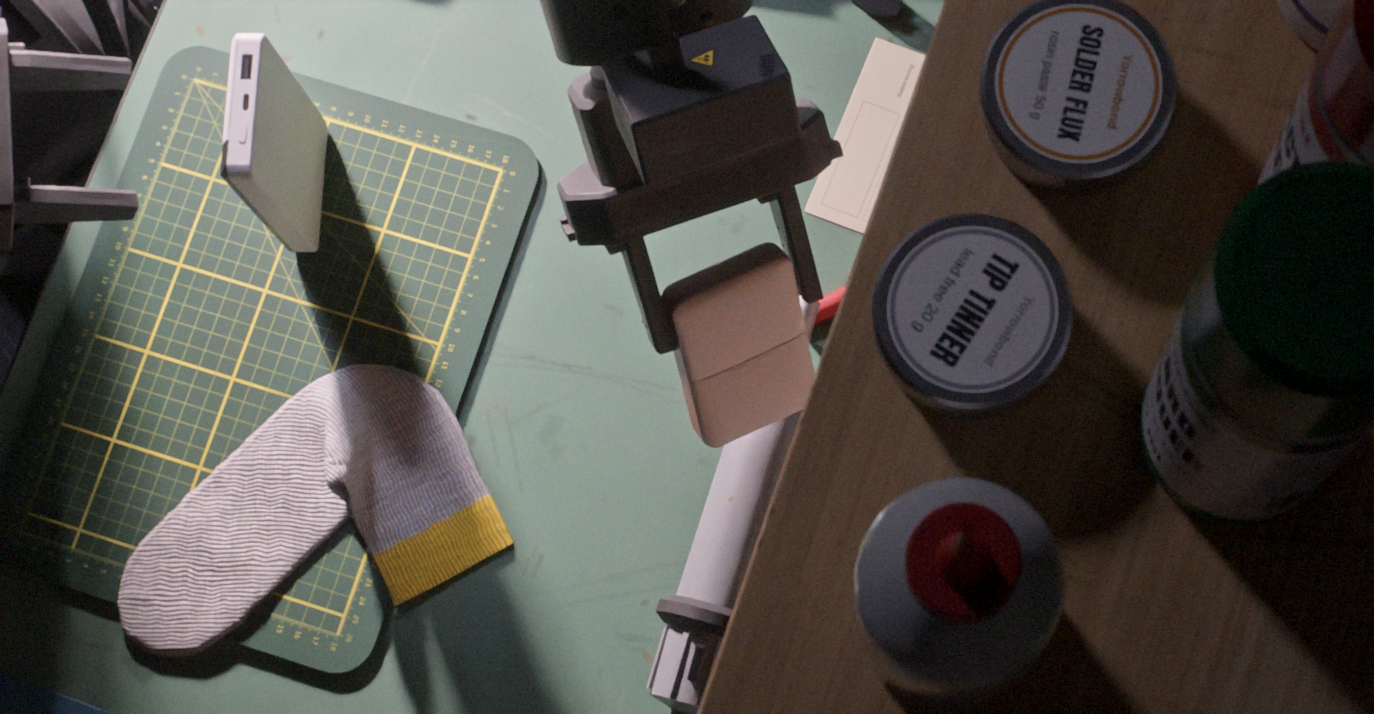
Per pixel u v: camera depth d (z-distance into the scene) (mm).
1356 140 692
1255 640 814
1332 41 688
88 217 1214
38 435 1317
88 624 1293
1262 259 638
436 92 1362
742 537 1243
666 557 1291
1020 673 739
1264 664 812
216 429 1314
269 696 1280
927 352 815
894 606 714
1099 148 831
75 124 1486
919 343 816
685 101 967
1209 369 675
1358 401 637
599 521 1298
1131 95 835
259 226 1342
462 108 1359
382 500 1296
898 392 840
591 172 1097
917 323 818
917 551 687
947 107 865
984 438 835
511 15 1372
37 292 1958
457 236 1337
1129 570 822
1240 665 812
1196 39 868
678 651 1230
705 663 1228
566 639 1282
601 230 1074
